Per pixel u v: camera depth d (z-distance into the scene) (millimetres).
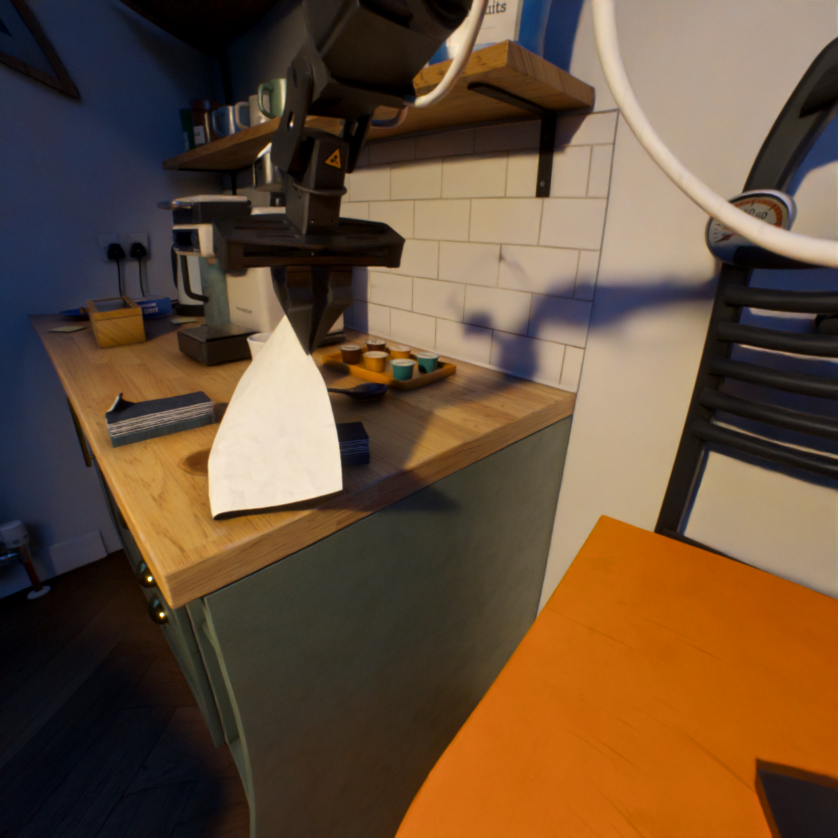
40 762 1052
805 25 481
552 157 661
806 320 501
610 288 664
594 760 205
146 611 1379
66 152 1233
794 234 136
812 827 198
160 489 438
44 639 1293
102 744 1049
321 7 208
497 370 843
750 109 500
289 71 271
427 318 949
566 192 664
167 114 1345
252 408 446
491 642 816
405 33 213
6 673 1228
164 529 380
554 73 521
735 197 440
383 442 549
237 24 1159
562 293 713
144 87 1301
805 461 451
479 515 640
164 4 1167
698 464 558
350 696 554
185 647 789
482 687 861
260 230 321
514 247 755
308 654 474
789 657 264
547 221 700
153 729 1059
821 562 553
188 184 1445
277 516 405
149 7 1195
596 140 609
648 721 222
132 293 1432
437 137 809
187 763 996
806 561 562
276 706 463
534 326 766
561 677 247
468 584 680
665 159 148
